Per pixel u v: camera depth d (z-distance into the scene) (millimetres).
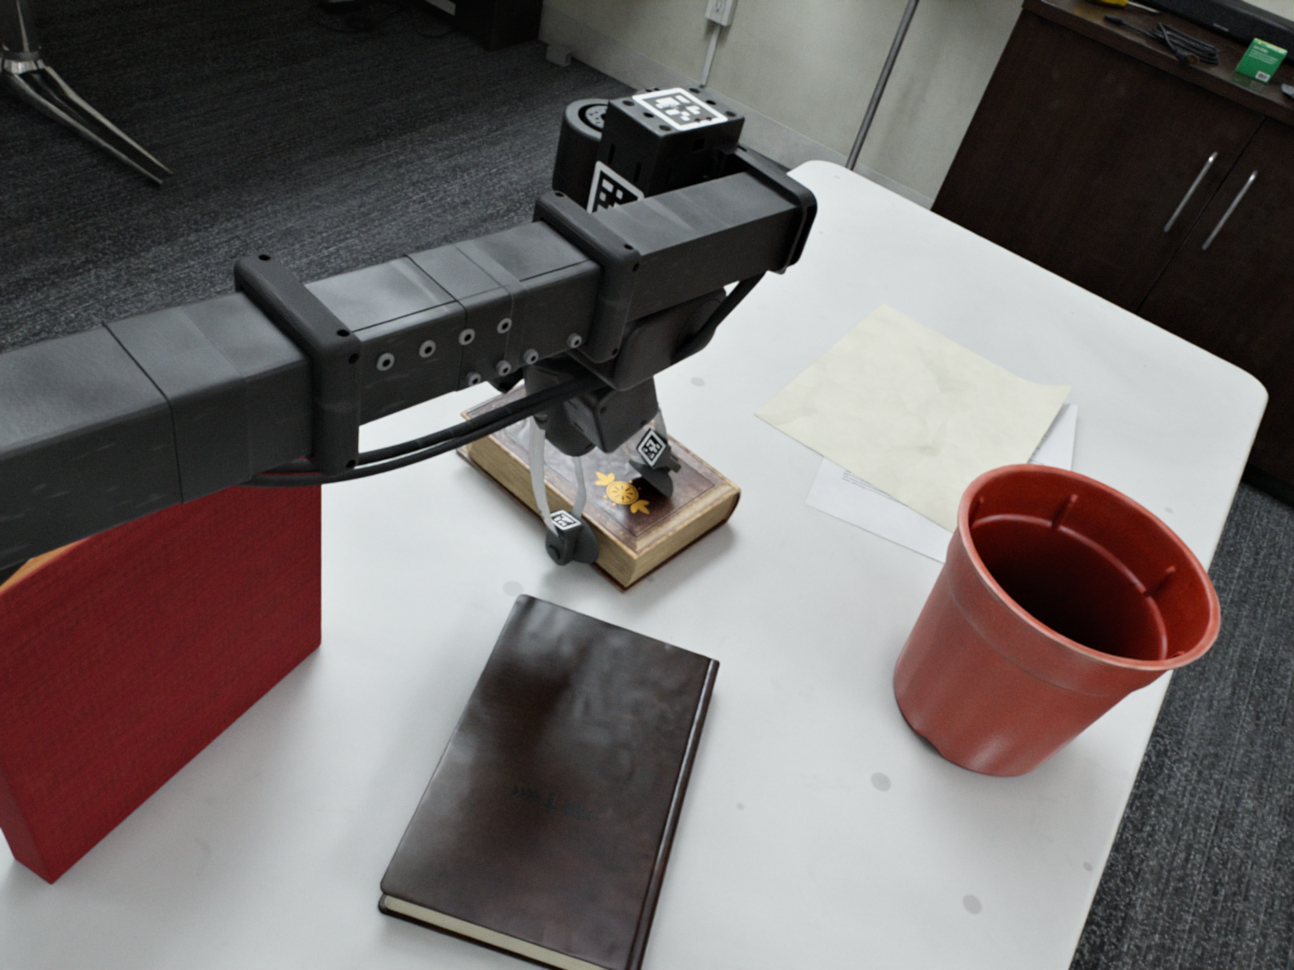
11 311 1843
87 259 1991
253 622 555
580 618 673
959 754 680
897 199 1288
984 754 670
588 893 545
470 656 663
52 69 2260
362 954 522
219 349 279
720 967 559
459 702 638
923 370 1023
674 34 2985
